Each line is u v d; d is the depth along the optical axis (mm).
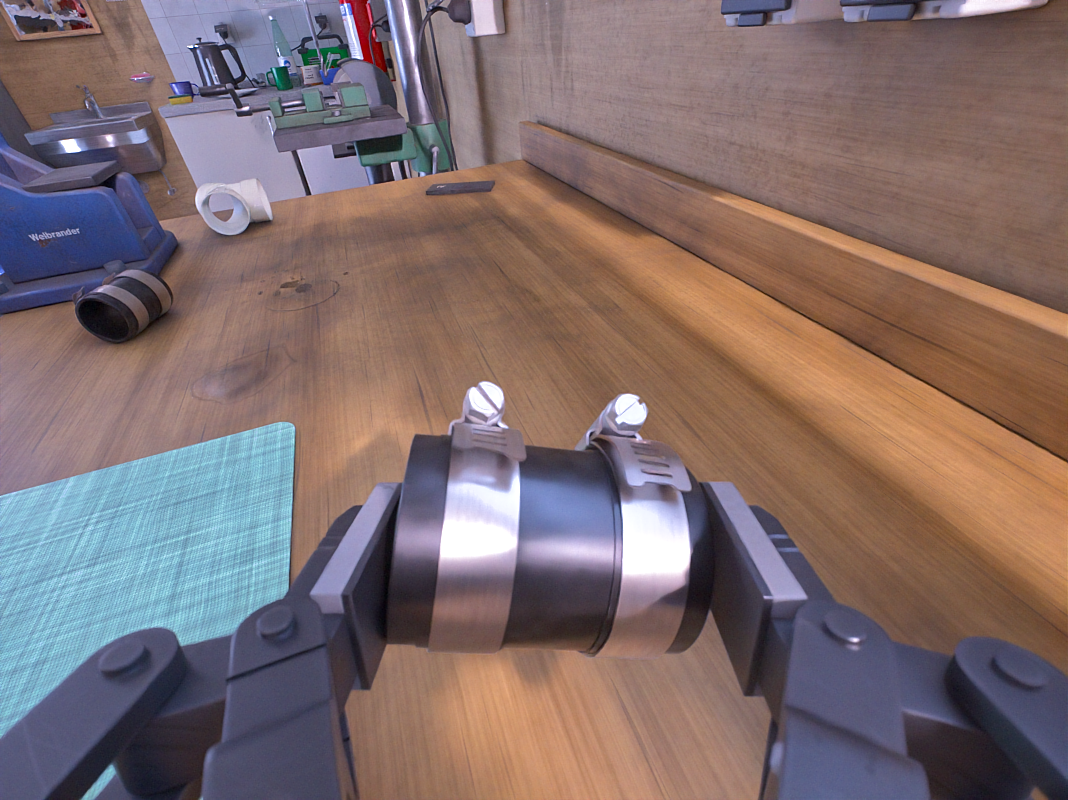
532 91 838
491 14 854
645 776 160
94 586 234
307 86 2508
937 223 302
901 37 293
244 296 500
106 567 243
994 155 266
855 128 333
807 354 339
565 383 336
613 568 93
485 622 90
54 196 500
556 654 193
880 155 323
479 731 175
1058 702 59
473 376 352
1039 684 59
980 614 192
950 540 219
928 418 280
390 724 179
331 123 1031
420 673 192
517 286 465
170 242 625
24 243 513
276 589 225
